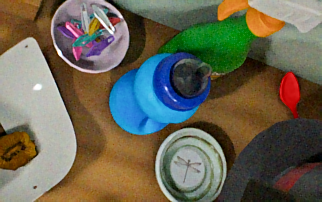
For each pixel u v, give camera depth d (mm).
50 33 496
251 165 415
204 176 536
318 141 459
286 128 443
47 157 447
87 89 503
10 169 434
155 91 406
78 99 496
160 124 481
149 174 516
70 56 491
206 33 455
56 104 470
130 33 539
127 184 503
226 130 573
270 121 606
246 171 411
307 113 637
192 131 525
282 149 437
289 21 387
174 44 498
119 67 525
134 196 504
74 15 503
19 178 438
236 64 485
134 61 535
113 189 495
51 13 501
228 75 590
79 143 488
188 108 406
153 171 519
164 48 522
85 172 485
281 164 433
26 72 456
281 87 614
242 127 584
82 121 494
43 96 469
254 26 403
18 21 484
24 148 444
